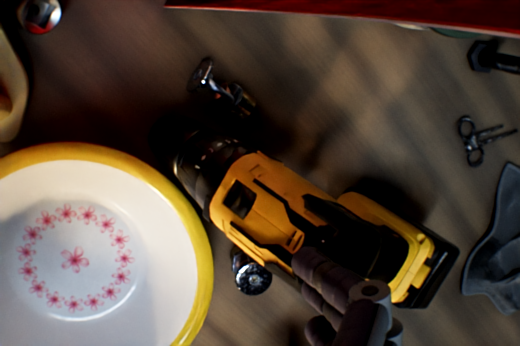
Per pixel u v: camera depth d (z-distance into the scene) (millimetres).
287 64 484
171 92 468
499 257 571
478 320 607
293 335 554
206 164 390
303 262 266
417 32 503
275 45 477
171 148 422
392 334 238
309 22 479
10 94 404
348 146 516
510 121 550
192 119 443
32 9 408
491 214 573
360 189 530
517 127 554
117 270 490
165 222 460
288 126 498
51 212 464
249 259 480
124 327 492
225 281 522
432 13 102
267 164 371
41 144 409
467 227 570
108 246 482
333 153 514
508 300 575
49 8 400
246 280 469
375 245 342
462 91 529
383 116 516
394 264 423
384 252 409
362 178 527
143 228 480
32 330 472
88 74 448
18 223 459
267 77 483
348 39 490
